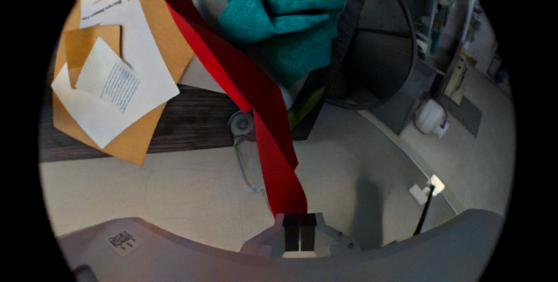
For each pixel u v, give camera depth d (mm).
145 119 165
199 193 247
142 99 146
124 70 105
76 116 78
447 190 622
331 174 422
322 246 59
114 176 175
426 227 327
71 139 82
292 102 298
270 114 182
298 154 449
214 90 205
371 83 594
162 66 137
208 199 245
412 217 358
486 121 503
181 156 295
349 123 898
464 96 764
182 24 81
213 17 136
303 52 219
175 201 214
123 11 64
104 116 116
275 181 92
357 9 205
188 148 247
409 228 313
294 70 244
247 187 299
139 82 129
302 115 292
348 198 361
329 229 60
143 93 142
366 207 350
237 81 66
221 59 62
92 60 65
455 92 824
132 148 174
